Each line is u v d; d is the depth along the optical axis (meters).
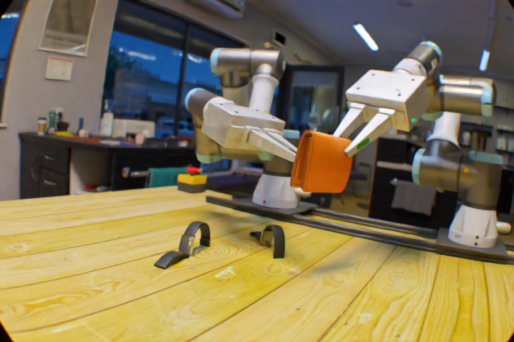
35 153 1.827
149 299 0.395
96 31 2.380
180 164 1.757
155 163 1.607
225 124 0.585
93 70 2.440
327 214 0.959
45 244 0.500
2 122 1.850
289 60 5.153
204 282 0.468
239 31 3.981
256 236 0.723
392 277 0.538
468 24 3.509
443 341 0.326
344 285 0.499
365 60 6.597
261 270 0.537
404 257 0.648
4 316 0.252
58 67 2.148
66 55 2.198
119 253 0.529
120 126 2.385
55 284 0.376
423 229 0.816
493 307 0.395
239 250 0.623
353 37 5.209
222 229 0.749
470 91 0.597
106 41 2.486
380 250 0.689
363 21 4.389
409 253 0.676
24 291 0.331
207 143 0.766
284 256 0.613
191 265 0.525
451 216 2.053
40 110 2.099
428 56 0.608
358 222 0.908
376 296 0.462
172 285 0.445
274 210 0.875
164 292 0.420
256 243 0.675
